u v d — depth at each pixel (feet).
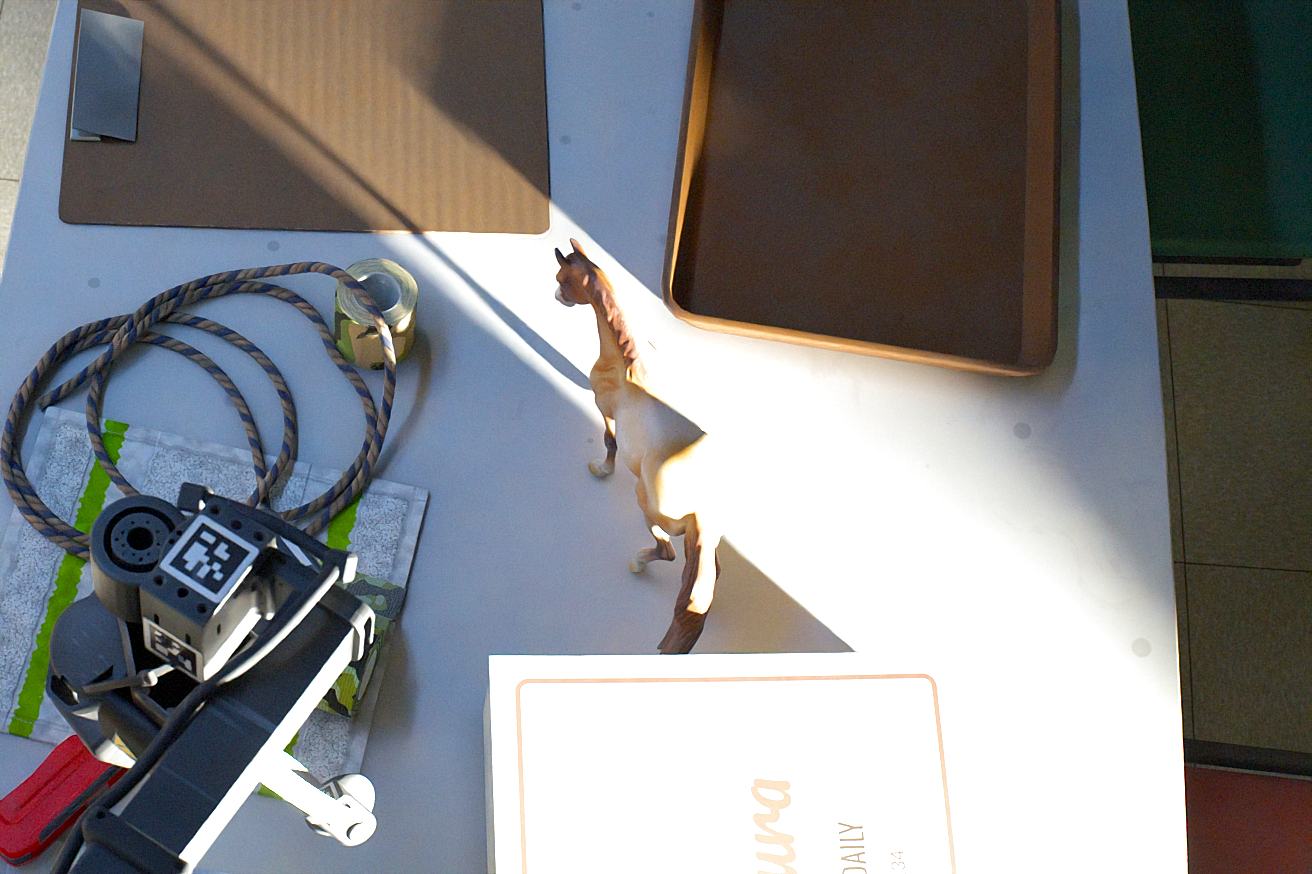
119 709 3.650
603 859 4.603
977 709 5.063
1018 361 5.522
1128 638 5.162
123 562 3.608
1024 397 5.481
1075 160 5.845
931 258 5.666
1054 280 5.536
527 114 5.833
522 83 5.882
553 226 5.678
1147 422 5.457
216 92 5.830
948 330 5.561
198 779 3.393
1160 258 7.129
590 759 4.714
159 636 3.582
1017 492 5.349
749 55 5.961
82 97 5.749
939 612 5.184
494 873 4.680
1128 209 5.774
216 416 5.374
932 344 5.539
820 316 5.568
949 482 5.357
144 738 3.632
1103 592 5.221
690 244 5.657
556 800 4.665
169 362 5.441
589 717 4.762
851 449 5.393
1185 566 7.985
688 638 4.949
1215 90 7.167
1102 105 5.939
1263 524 8.080
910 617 5.175
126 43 5.872
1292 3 7.368
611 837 4.628
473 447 5.360
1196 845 5.872
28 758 4.923
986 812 4.936
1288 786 5.962
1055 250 5.581
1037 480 5.367
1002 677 5.104
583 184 5.745
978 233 5.709
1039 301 5.559
